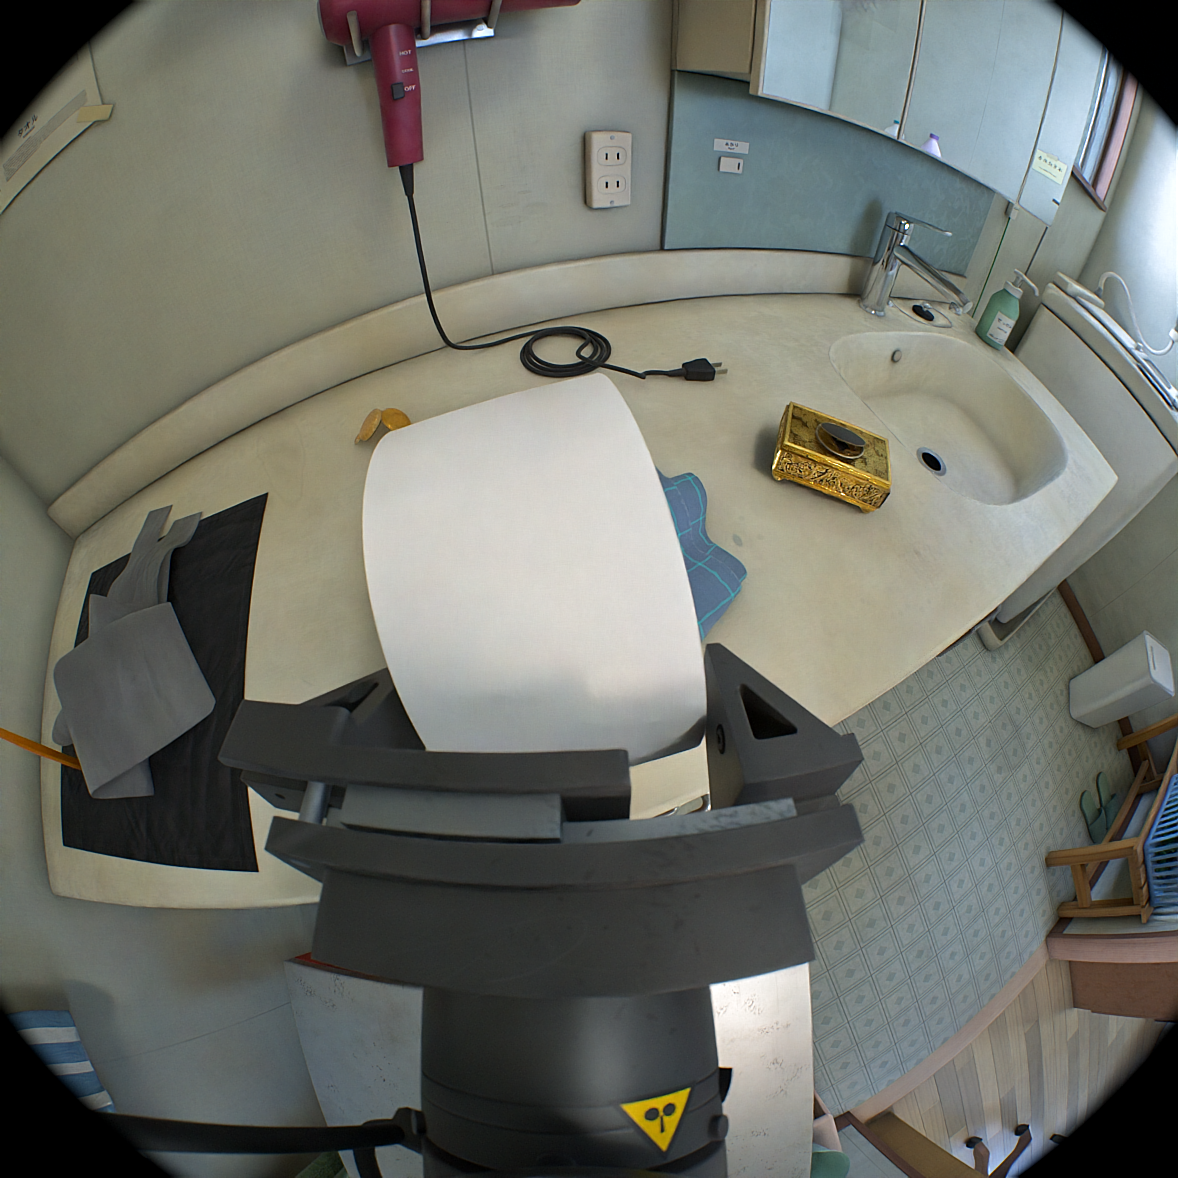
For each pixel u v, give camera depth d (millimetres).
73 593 320
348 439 406
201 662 286
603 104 286
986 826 804
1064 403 635
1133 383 407
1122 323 537
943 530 345
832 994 646
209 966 313
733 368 450
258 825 228
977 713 975
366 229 329
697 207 415
